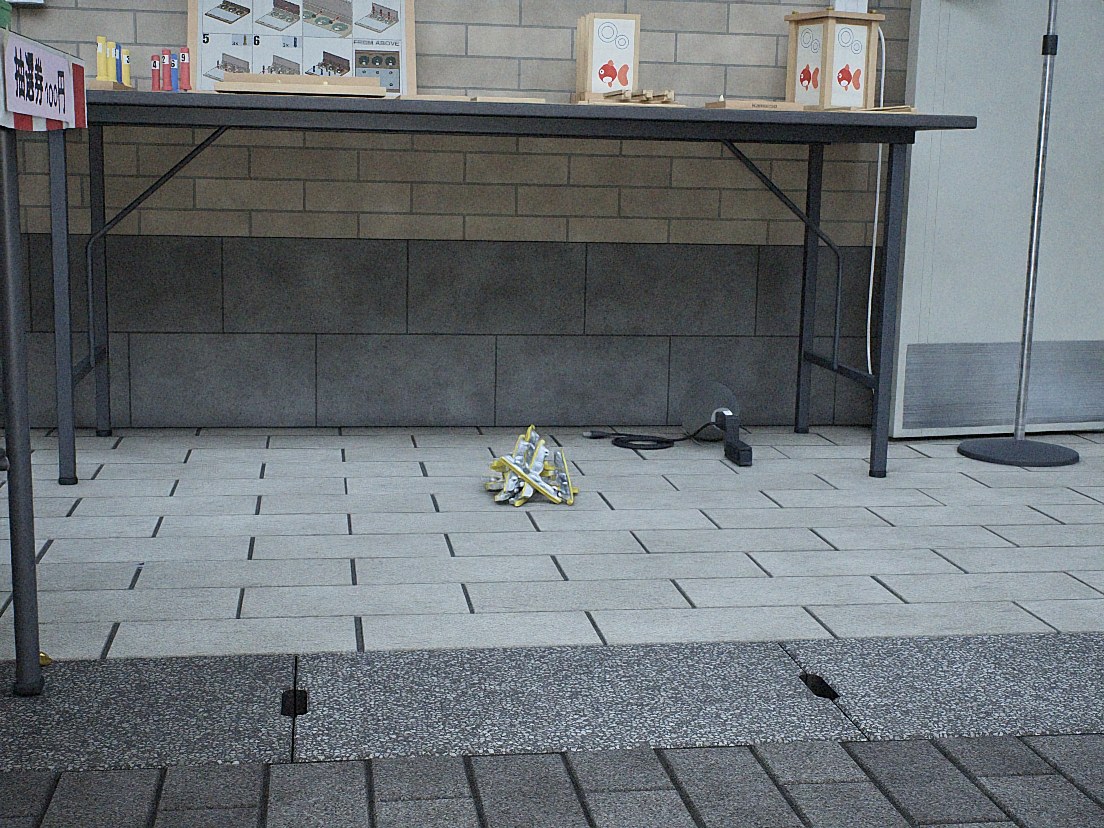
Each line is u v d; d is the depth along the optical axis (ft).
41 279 10.576
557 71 10.882
